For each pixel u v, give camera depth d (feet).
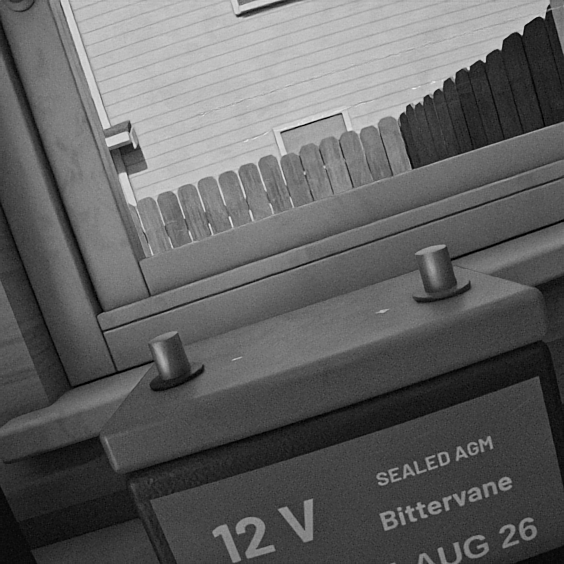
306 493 0.488
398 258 1.014
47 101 0.958
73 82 0.958
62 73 0.954
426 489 0.490
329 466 0.485
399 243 1.011
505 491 0.492
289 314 0.729
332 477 0.486
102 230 0.995
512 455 0.487
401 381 0.473
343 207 1.024
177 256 1.012
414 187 1.030
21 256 0.961
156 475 0.487
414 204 1.034
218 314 1.001
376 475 0.487
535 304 0.465
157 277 1.014
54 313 0.978
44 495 0.918
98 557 0.829
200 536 0.493
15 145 0.936
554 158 1.044
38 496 0.918
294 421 0.480
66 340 0.986
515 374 0.477
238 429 0.476
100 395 0.859
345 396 0.474
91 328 0.986
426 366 0.471
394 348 0.469
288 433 0.484
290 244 1.025
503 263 0.859
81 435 0.836
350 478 0.487
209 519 0.491
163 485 0.487
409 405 0.479
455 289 0.537
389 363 0.470
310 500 0.489
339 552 0.498
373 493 0.490
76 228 0.991
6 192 0.944
